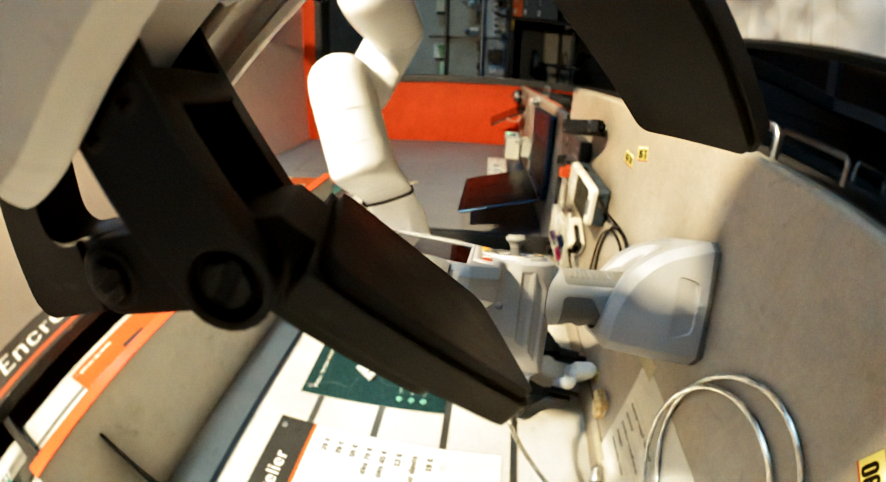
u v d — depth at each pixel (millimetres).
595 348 426
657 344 203
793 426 95
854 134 454
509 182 1073
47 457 138
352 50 2527
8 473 157
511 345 225
